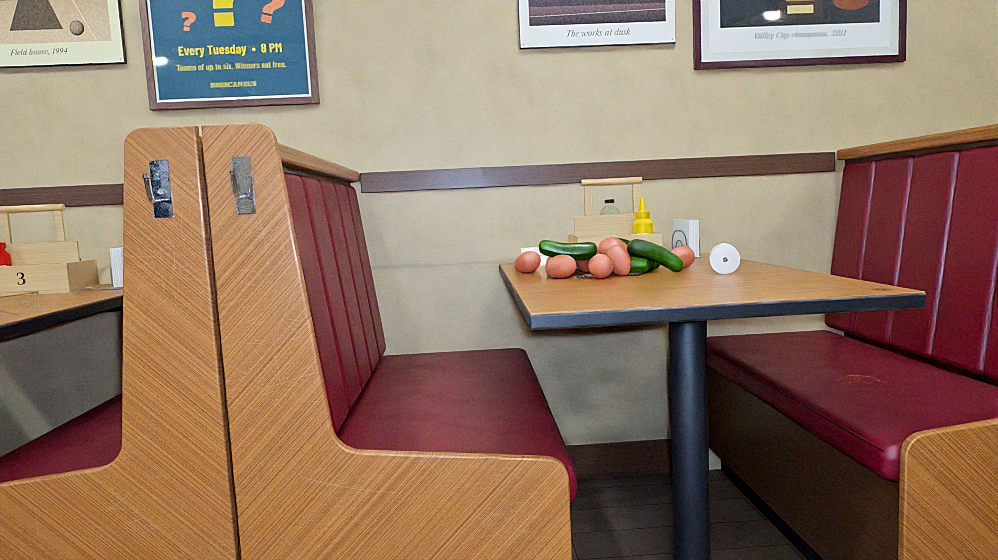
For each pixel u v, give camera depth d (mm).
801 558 1770
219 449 1136
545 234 2262
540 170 2231
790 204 2296
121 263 2019
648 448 2352
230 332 1116
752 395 1920
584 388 2324
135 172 1082
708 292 1326
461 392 1732
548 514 1179
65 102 2136
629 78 2223
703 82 2237
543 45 2179
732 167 2264
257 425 1135
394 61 2177
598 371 2320
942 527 1221
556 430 1427
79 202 2163
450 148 2215
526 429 1419
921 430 1302
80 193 2160
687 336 1399
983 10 2262
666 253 1720
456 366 2025
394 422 1510
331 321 1523
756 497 2068
